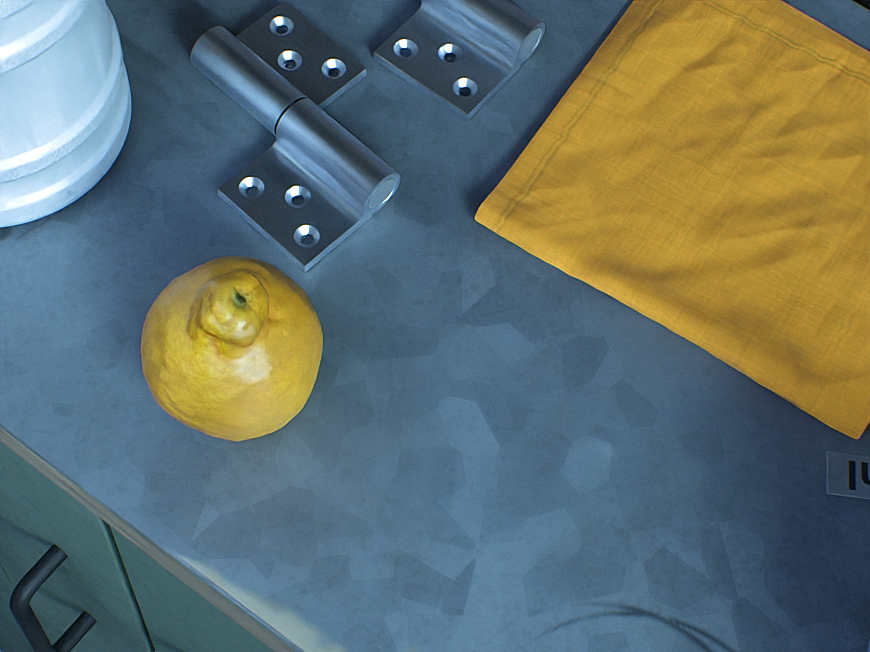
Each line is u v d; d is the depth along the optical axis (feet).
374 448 2.097
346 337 2.173
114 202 2.258
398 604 1.997
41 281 2.192
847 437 2.138
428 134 2.340
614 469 2.099
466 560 2.029
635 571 2.033
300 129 2.247
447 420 2.121
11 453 2.390
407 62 2.376
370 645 1.969
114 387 2.120
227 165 2.297
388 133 2.338
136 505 2.042
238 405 1.950
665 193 2.292
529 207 2.265
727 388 2.164
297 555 2.021
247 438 2.015
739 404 2.154
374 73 2.389
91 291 2.188
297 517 2.045
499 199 2.265
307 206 2.247
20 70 1.959
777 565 2.045
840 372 2.158
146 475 2.063
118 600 2.726
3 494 2.681
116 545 2.459
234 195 2.250
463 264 2.237
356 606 1.993
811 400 2.131
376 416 2.119
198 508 2.044
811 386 2.136
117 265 2.210
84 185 2.216
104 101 2.148
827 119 2.372
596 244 2.240
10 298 2.177
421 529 2.046
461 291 2.216
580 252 2.225
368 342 2.171
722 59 2.416
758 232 2.269
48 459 2.066
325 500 2.058
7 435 2.117
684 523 2.067
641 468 2.102
